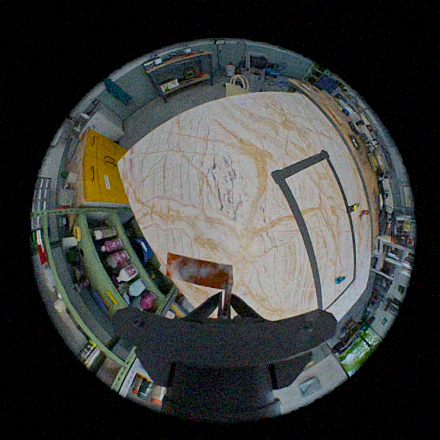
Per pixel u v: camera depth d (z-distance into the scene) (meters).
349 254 0.398
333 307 0.447
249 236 0.382
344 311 0.469
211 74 0.668
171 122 0.323
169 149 0.342
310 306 0.431
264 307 0.421
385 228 0.376
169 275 0.133
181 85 0.766
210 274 0.129
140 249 1.190
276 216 0.374
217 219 0.375
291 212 0.372
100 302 0.409
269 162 0.350
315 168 0.349
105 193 0.585
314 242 0.387
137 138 1.102
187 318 0.070
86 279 0.410
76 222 0.372
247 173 0.356
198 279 0.130
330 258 0.397
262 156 0.348
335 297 0.434
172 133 0.332
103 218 0.714
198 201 0.368
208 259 0.391
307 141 0.332
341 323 1.687
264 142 0.340
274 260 0.393
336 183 0.354
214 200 0.367
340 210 0.369
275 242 0.385
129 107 0.799
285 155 0.345
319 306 0.435
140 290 0.678
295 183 0.359
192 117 0.322
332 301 0.437
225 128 0.332
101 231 0.547
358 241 0.390
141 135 1.098
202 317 0.086
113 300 0.414
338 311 0.460
